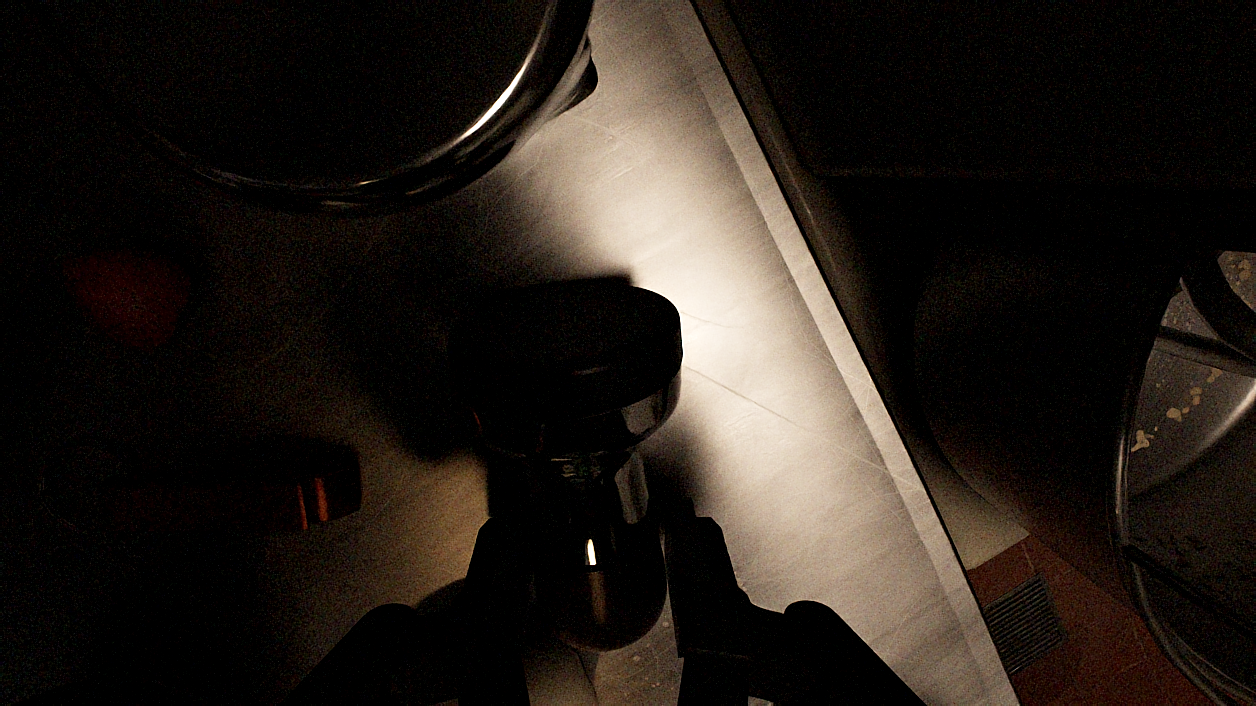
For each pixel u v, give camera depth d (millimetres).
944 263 549
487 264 185
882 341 631
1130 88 231
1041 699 1408
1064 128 274
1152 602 389
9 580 189
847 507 214
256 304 180
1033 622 1359
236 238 176
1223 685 407
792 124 553
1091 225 297
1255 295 631
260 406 186
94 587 192
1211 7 197
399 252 181
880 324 627
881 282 618
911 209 606
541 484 164
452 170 102
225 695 205
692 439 203
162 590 195
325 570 199
